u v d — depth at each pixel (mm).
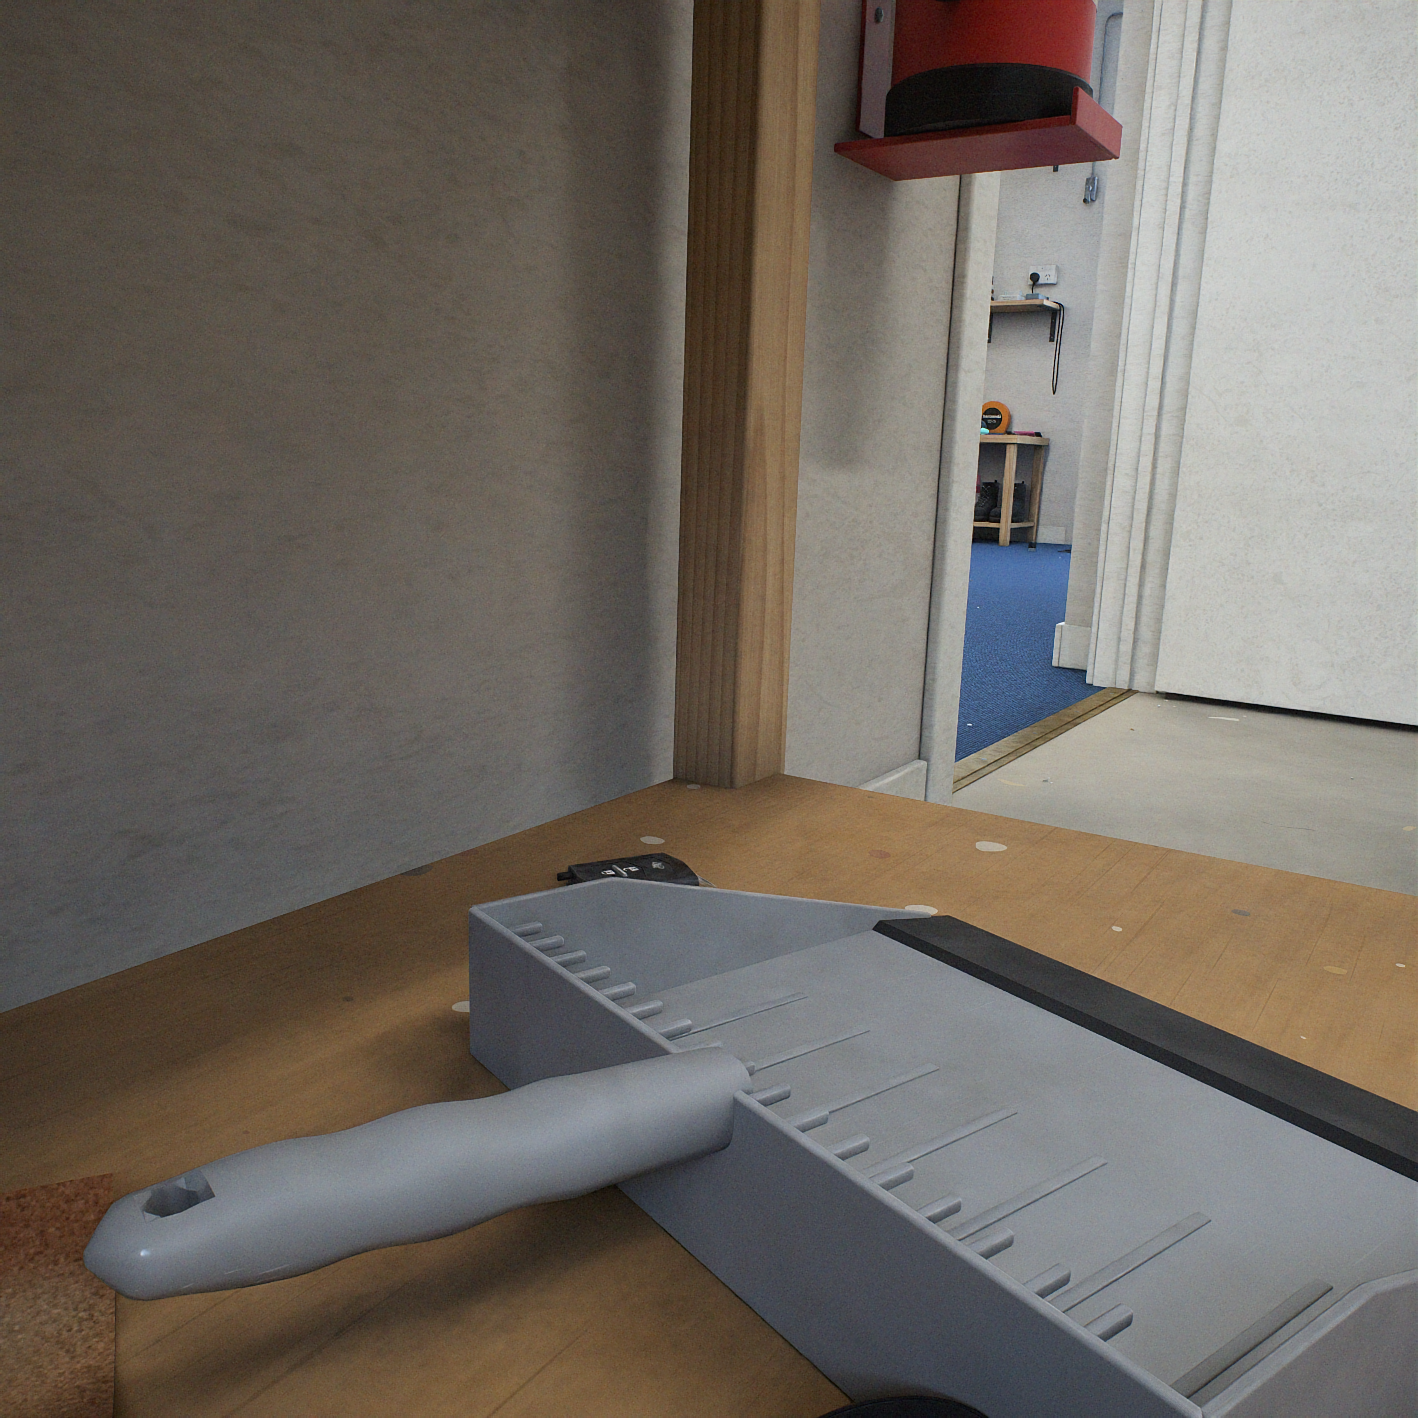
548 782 683
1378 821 1244
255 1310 263
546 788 683
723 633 671
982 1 760
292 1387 242
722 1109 263
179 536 473
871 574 991
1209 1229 296
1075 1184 313
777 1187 256
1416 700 1664
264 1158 214
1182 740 1585
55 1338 252
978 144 810
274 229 488
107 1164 314
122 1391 240
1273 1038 406
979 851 590
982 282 1060
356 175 517
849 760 1008
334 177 508
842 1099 349
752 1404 242
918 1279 224
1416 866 1104
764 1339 260
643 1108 251
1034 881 550
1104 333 2005
